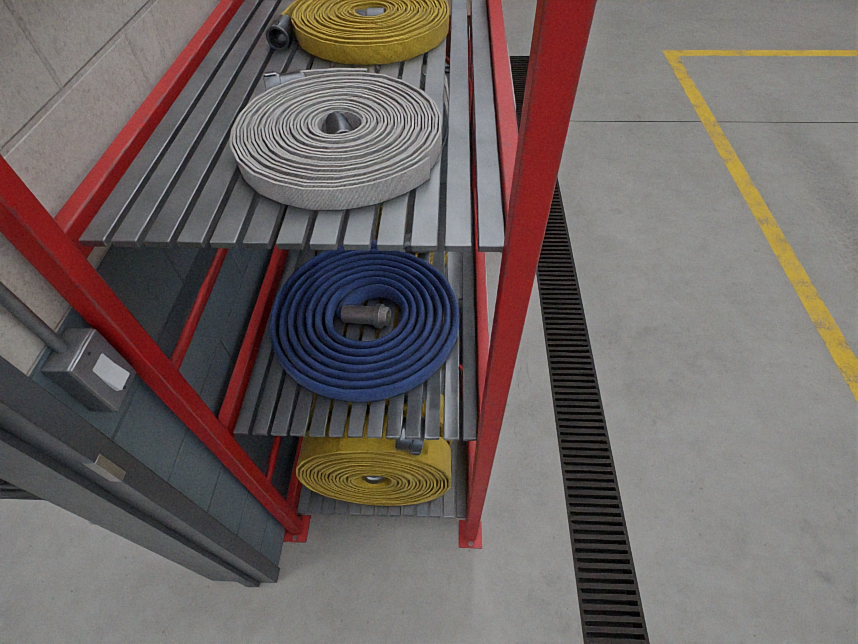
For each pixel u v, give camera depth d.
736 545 1.627
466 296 1.339
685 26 4.092
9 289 0.608
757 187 2.777
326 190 0.635
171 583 1.581
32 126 0.637
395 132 0.714
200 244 0.630
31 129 0.635
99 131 0.758
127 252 0.829
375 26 0.923
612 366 2.061
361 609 1.529
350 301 1.291
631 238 2.536
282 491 1.637
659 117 3.239
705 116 3.238
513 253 0.569
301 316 1.248
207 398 1.114
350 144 0.687
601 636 1.553
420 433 1.104
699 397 1.966
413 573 1.589
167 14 0.931
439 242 1.471
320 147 0.686
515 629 1.491
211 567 1.326
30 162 0.635
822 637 1.468
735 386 1.995
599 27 4.103
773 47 3.835
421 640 1.477
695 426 1.890
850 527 1.657
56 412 0.675
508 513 1.701
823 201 2.694
